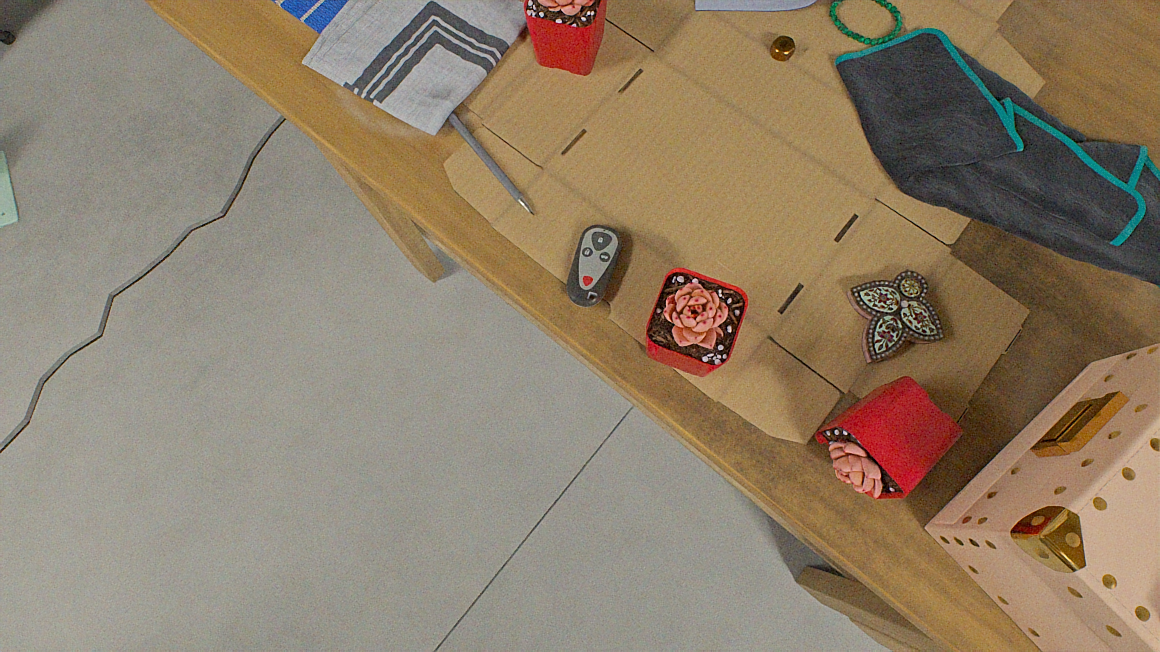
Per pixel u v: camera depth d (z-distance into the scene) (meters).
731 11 0.586
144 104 1.492
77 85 1.510
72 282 1.369
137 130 1.473
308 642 1.160
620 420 1.263
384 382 1.294
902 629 0.767
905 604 0.445
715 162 0.543
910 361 0.491
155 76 1.514
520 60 0.576
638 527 1.205
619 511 1.214
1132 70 0.563
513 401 1.278
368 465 1.248
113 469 1.256
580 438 1.254
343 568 1.195
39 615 1.183
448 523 1.214
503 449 1.251
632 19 0.586
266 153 1.450
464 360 1.304
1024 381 0.488
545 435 1.257
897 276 0.499
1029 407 0.482
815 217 0.527
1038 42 0.573
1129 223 0.510
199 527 1.221
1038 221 0.517
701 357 0.433
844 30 0.572
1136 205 0.513
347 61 0.574
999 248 0.519
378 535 1.210
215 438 1.269
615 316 0.506
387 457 1.251
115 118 1.483
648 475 1.232
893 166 0.526
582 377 1.289
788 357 0.494
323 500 1.231
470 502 1.224
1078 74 0.563
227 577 1.195
